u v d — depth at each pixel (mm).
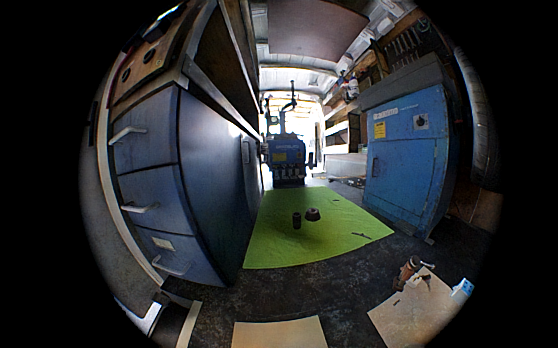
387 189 487
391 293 148
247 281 250
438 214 251
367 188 656
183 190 143
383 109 436
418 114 257
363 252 334
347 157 1441
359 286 208
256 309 167
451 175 221
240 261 323
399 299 109
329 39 616
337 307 164
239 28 251
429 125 223
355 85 878
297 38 638
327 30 507
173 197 128
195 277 172
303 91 1962
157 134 100
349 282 230
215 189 253
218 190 269
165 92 86
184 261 157
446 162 180
